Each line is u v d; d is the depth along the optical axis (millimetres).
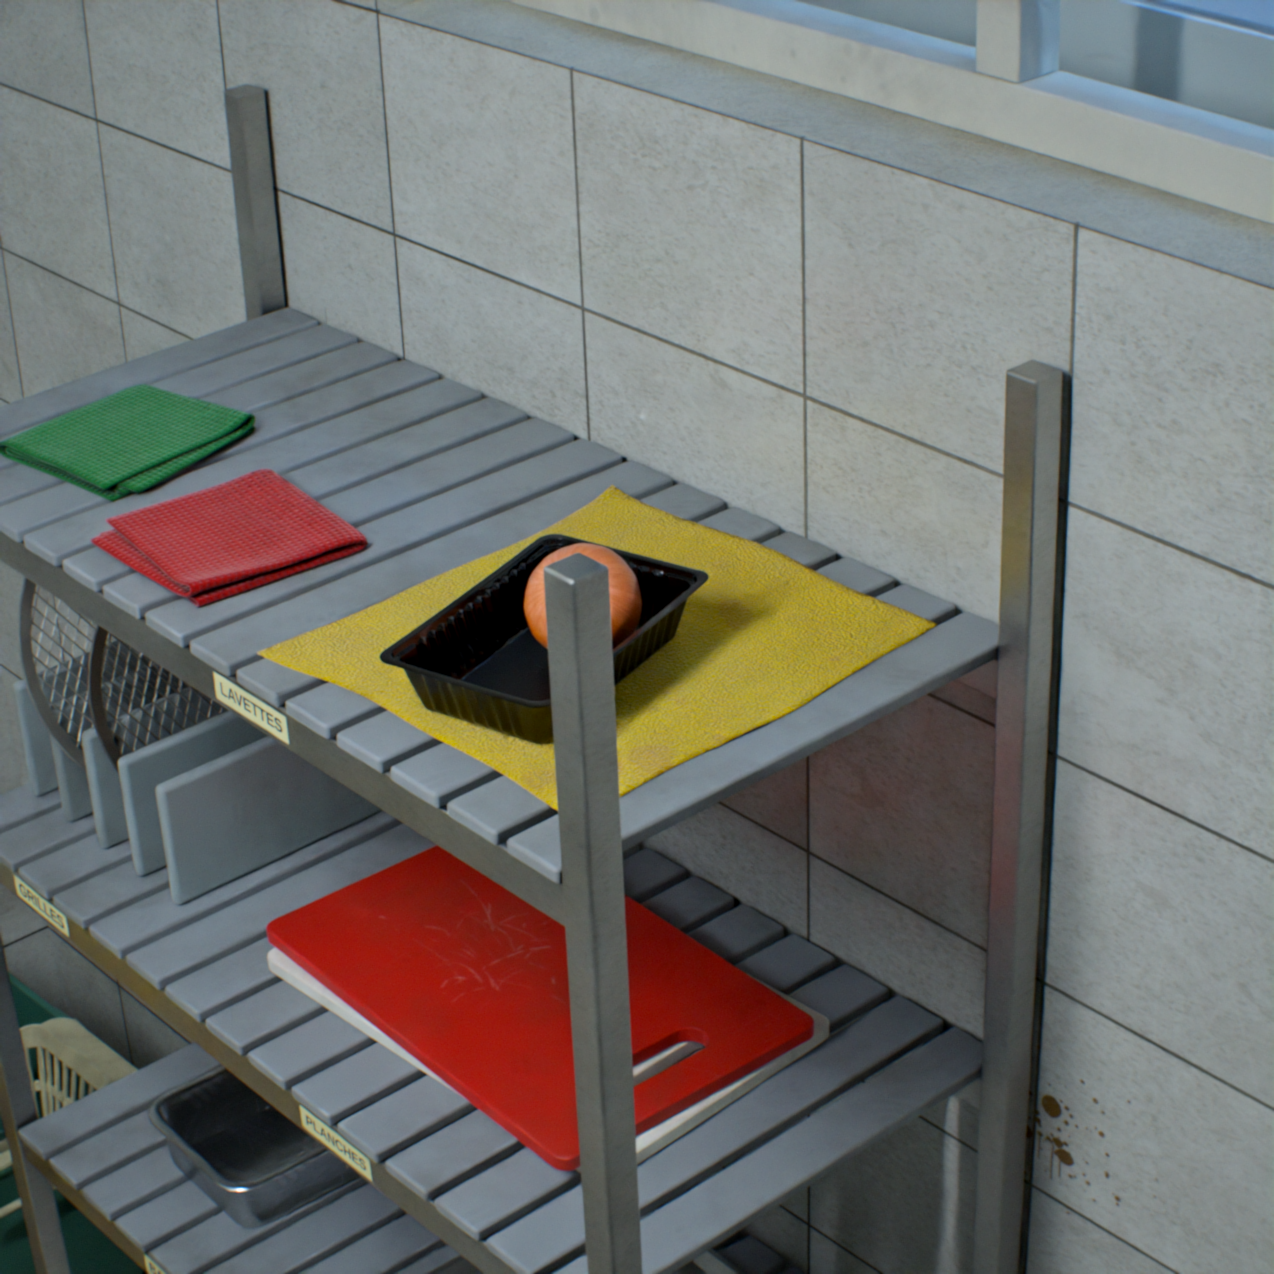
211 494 2074
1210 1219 1930
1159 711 1791
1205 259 1632
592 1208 1739
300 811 2305
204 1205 2466
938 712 1967
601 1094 1678
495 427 2200
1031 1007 1985
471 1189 1921
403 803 1745
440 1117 1996
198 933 2217
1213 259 1632
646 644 1811
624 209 2039
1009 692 1847
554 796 1693
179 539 2009
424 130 2202
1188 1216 1948
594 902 1607
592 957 1626
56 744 2330
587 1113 1699
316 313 2432
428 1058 2014
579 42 2087
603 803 1582
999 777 1887
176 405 2229
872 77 1910
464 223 2205
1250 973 1810
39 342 2894
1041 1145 2053
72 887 2283
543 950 2129
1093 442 1751
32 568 2070
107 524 2063
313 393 2270
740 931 2194
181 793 2207
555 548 1900
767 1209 1901
